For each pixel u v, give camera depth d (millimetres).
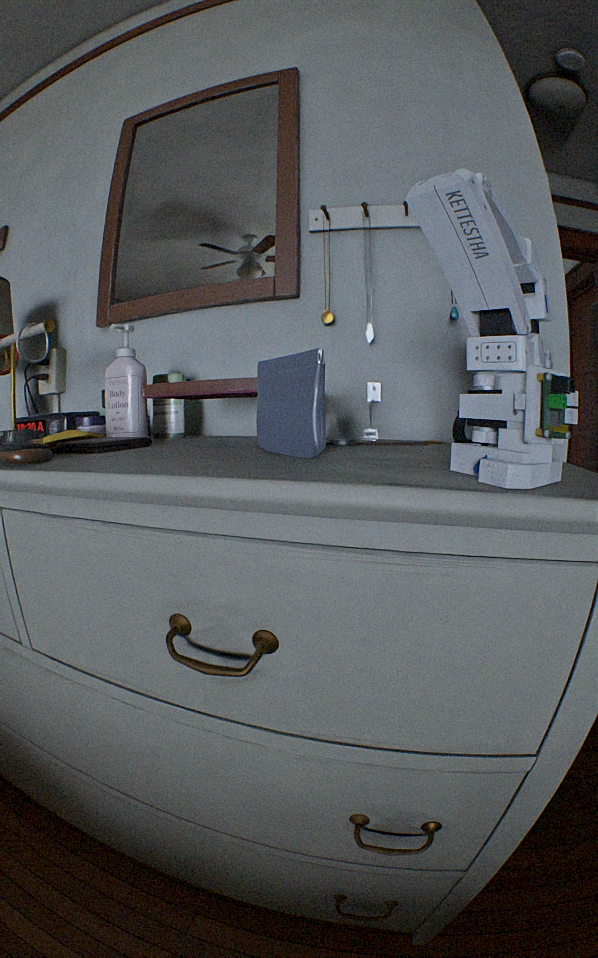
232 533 281
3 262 903
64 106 729
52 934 317
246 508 266
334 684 286
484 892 468
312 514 255
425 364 667
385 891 342
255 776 336
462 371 650
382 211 607
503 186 536
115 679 360
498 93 460
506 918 384
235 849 390
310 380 344
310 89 573
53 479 306
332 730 297
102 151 736
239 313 741
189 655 320
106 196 763
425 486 234
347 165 610
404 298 650
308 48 532
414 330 658
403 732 279
